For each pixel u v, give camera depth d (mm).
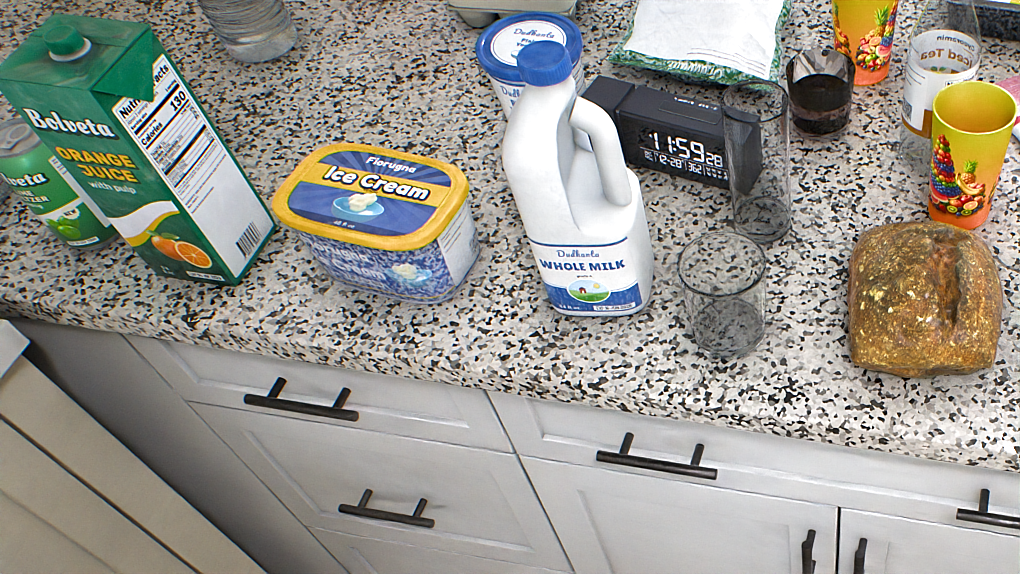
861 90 1105
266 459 1219
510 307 932
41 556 1057
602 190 849
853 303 867
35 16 1200
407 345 907
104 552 1131
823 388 875
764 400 869
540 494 1152
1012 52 1141
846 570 1166
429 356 900
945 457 864
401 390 1022
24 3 1215
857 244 909
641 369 889
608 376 885
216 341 939
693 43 1084
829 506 1043
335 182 896
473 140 1065
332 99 1106
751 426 883
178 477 1324
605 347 904
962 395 869
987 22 1132
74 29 775
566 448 1045
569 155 837
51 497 1050
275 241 983
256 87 1119
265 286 950
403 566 1468
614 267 862
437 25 1182
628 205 852
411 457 1151
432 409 1044
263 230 972
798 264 959
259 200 960
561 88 745
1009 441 842
